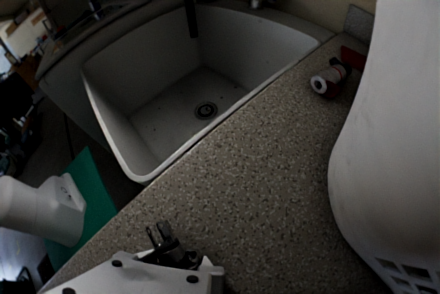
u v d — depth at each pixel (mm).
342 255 121
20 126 1825
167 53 615
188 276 70
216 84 702
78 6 854
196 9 529
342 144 116
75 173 398
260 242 141
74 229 298
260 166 174
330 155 170
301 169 167
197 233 150
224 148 188
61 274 126
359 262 112
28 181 1260
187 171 180
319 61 247
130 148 318
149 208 165
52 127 1595
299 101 208
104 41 428
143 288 55
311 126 189
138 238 151
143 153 417
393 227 51
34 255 843
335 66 199
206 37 621
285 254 132
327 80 190
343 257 120
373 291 90
